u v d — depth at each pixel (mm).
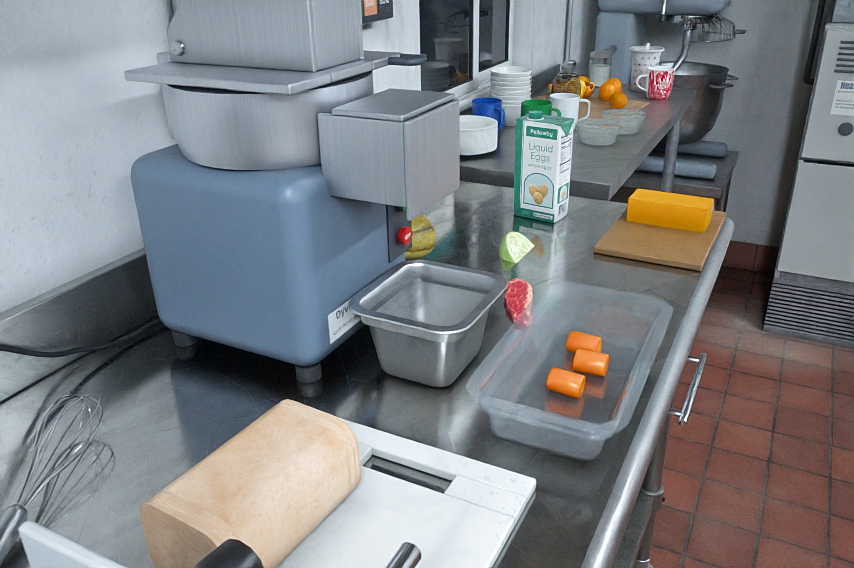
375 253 963
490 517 680
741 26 2950
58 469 775
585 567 641
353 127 791
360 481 729
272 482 607
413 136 774
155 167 878
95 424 846
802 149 2496
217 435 822
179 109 829
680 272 1189
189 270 911
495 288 917
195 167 855
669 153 2527
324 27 803
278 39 806
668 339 994
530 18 2351
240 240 848
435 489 734
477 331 927
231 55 845
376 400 878
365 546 651
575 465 763
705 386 2478
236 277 876
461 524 672
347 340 1010
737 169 3171
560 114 1865
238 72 814
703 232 1308
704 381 2505
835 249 2563
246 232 838
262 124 796
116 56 984
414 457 761
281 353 894
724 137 3145
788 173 3083
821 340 2720
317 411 694
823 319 2695
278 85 748
